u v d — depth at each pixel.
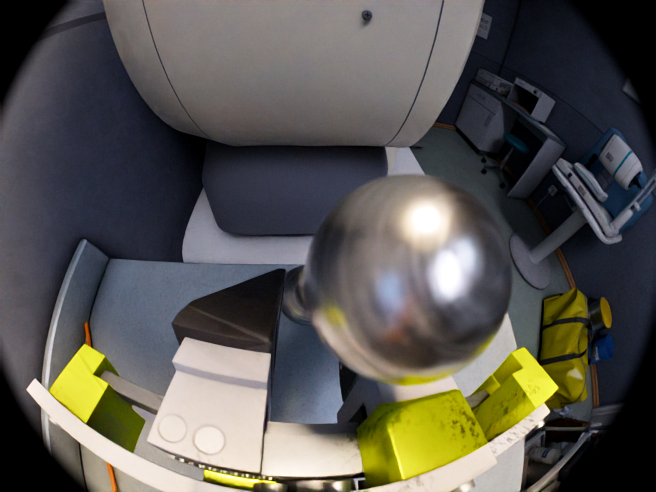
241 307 0.054
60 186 0.110
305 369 0.141
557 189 1.126
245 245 0.345
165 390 0.117
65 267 0.121
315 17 0.079
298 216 0.306
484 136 1.750
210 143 0.263
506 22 0.876
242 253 0.336
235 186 0.265
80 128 0.122
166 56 0.086
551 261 1.123
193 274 0.184
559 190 1.103
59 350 0.079
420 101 0.133
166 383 0.121
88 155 0.147
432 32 0.080
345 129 0.175
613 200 0.390
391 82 0.120
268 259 0.330
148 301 0.163
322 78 0.119
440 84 0.115
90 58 0.090
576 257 0.928
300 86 0.125
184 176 0.403
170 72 0.099
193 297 0.170
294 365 0.142
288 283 0.109
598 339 0.484
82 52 0.072
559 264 1.100
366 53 0.101
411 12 0.071
